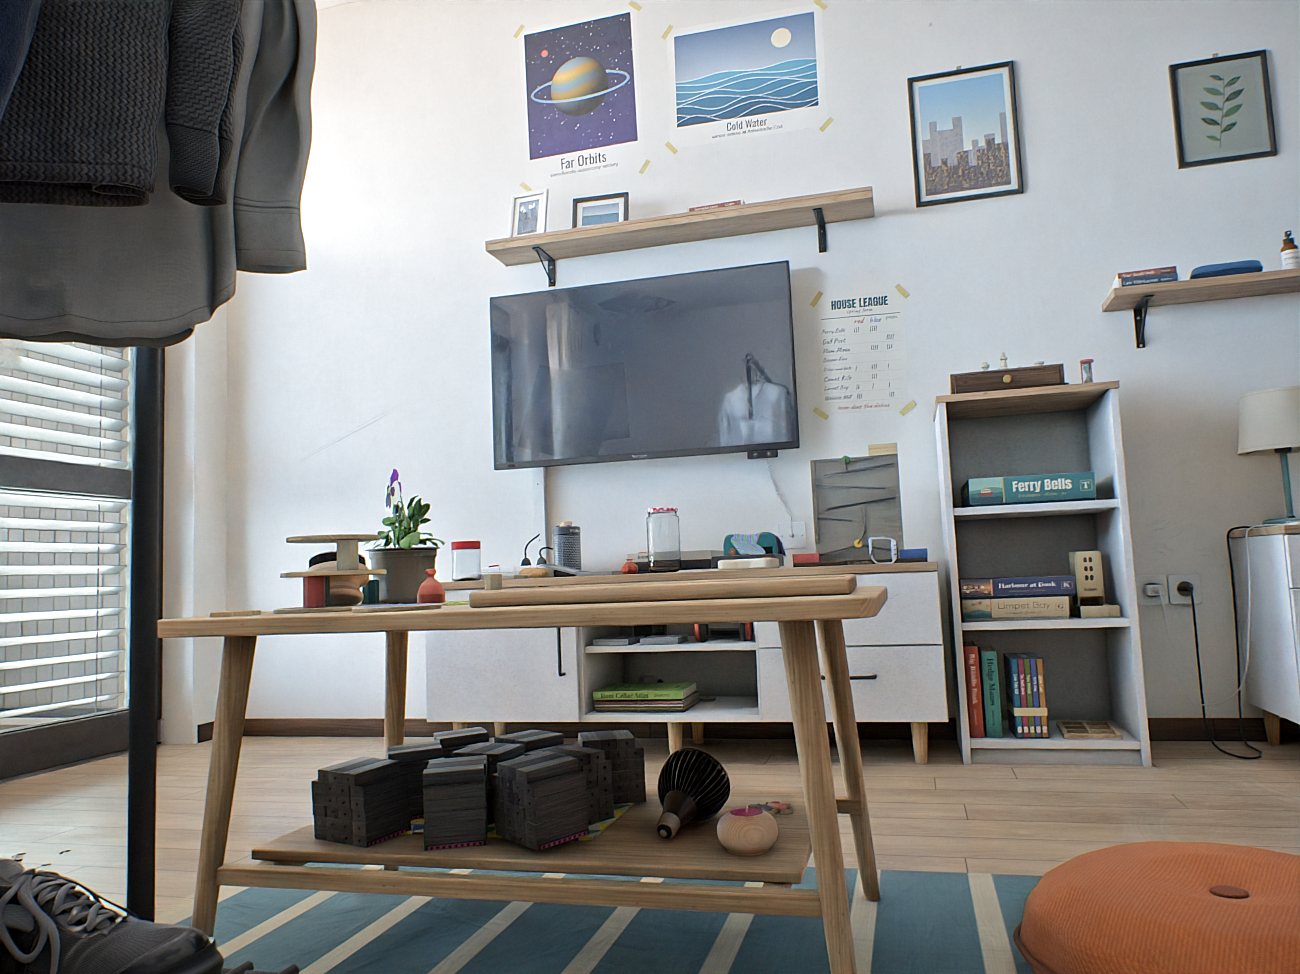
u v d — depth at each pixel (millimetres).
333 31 3423
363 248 3314
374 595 1478
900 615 2341
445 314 3208
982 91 2795
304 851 1192
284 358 3363
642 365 2913
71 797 2379
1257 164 2590
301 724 3209
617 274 3056
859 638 2362
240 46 830
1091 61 2727
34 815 2197
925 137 2828
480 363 3158
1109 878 1060
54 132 744
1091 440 2578
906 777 2219
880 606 1099
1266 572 2280
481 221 3202
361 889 1129
